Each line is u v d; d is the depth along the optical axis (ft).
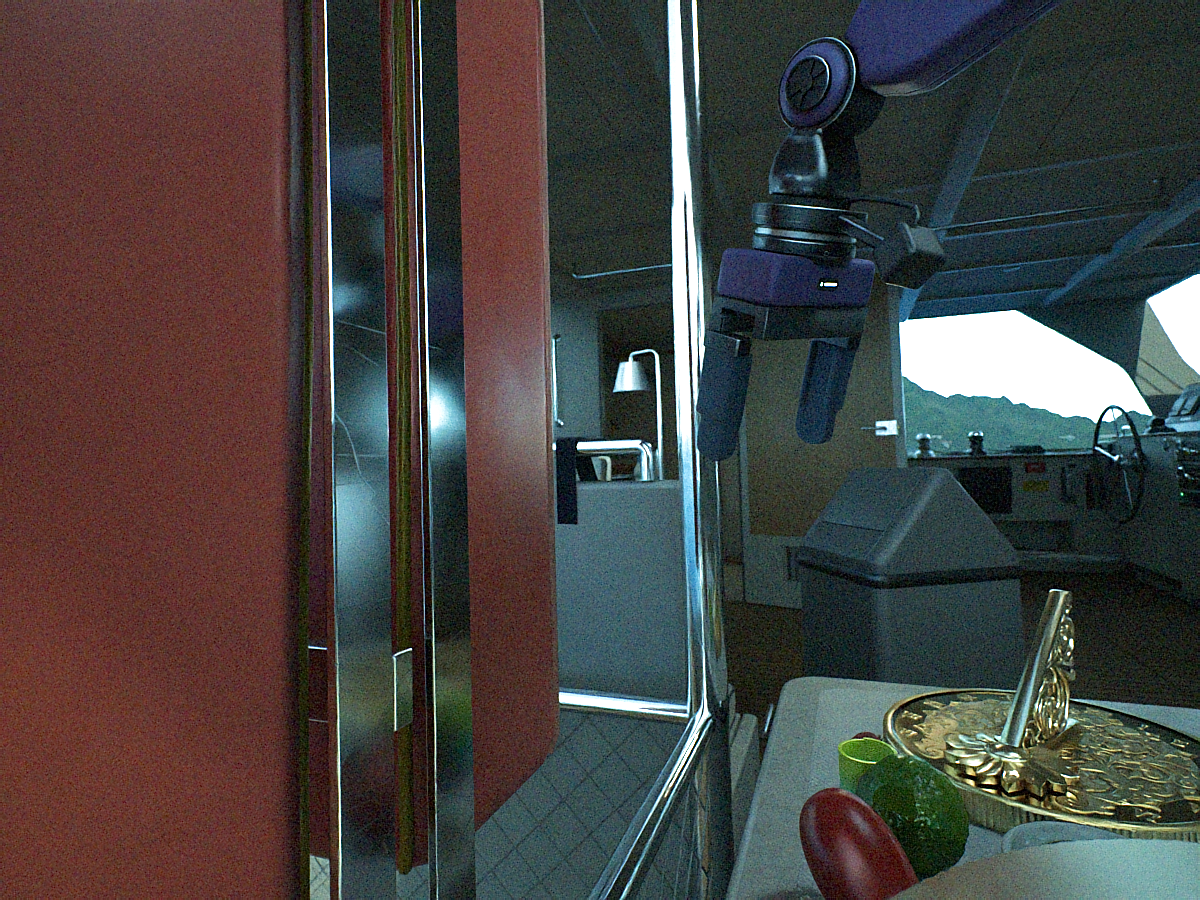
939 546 4.557
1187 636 9.707
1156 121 7.549
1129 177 9.098
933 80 1.118
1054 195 9.672
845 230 1.198
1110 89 6.849
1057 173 8.902
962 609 4.564
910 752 1.685
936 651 4.503
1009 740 1.608
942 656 4.510
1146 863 0.549
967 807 1.498
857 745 1.576
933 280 14.272
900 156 8.268
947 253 12.358
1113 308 16.481
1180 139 7.901
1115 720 1.854
